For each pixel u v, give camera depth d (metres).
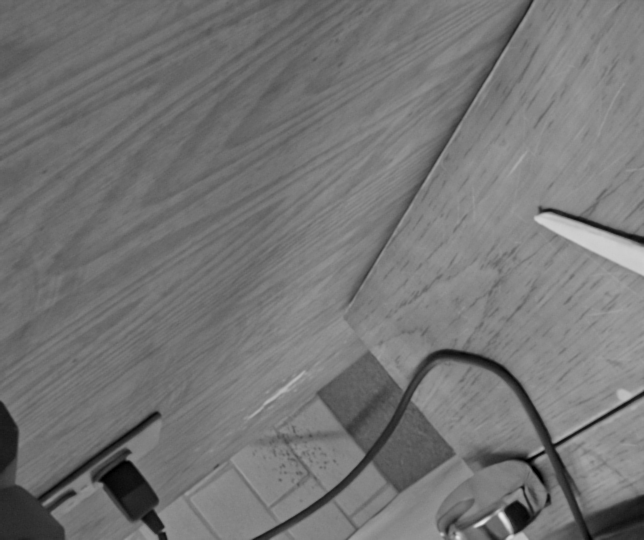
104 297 0.345
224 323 0.505
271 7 0.251
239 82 0.276
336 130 0.373
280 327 0.620
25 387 0.364
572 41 0.388
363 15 0.298
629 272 0.440
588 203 0.437
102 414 0.482
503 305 0.541
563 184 0.443
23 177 0.233
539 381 0.556
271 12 0.253
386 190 0.513
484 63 0.441
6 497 0.075
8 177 0.228
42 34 0.190
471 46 0.404
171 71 0.242
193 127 0.280
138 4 0.206
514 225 0.491
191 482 0.964
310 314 0.656
